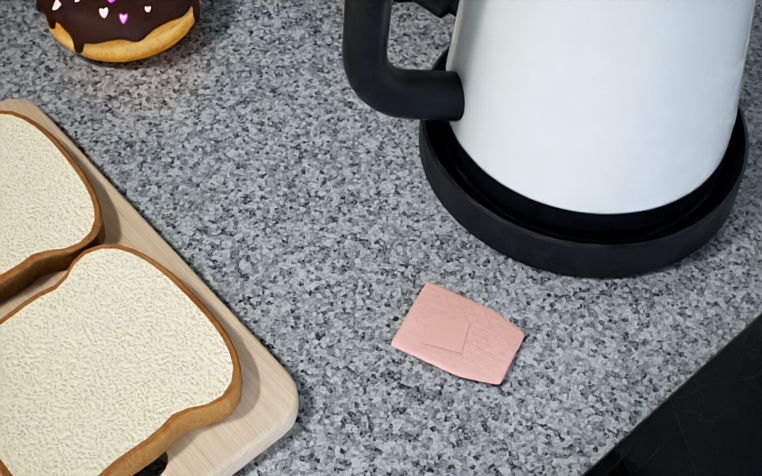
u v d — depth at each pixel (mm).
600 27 504
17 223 565
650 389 545
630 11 497
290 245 594
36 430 491
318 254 591
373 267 587
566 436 527
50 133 624
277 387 525
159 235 582
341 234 600
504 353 550
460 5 579
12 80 668
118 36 654
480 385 543
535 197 573
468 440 524
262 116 655
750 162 643
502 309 572
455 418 531
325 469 512
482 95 564
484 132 573
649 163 551
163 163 629
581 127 538
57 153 596
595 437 527
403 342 552
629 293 581
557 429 529
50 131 625
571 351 557
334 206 613
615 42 507
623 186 557
